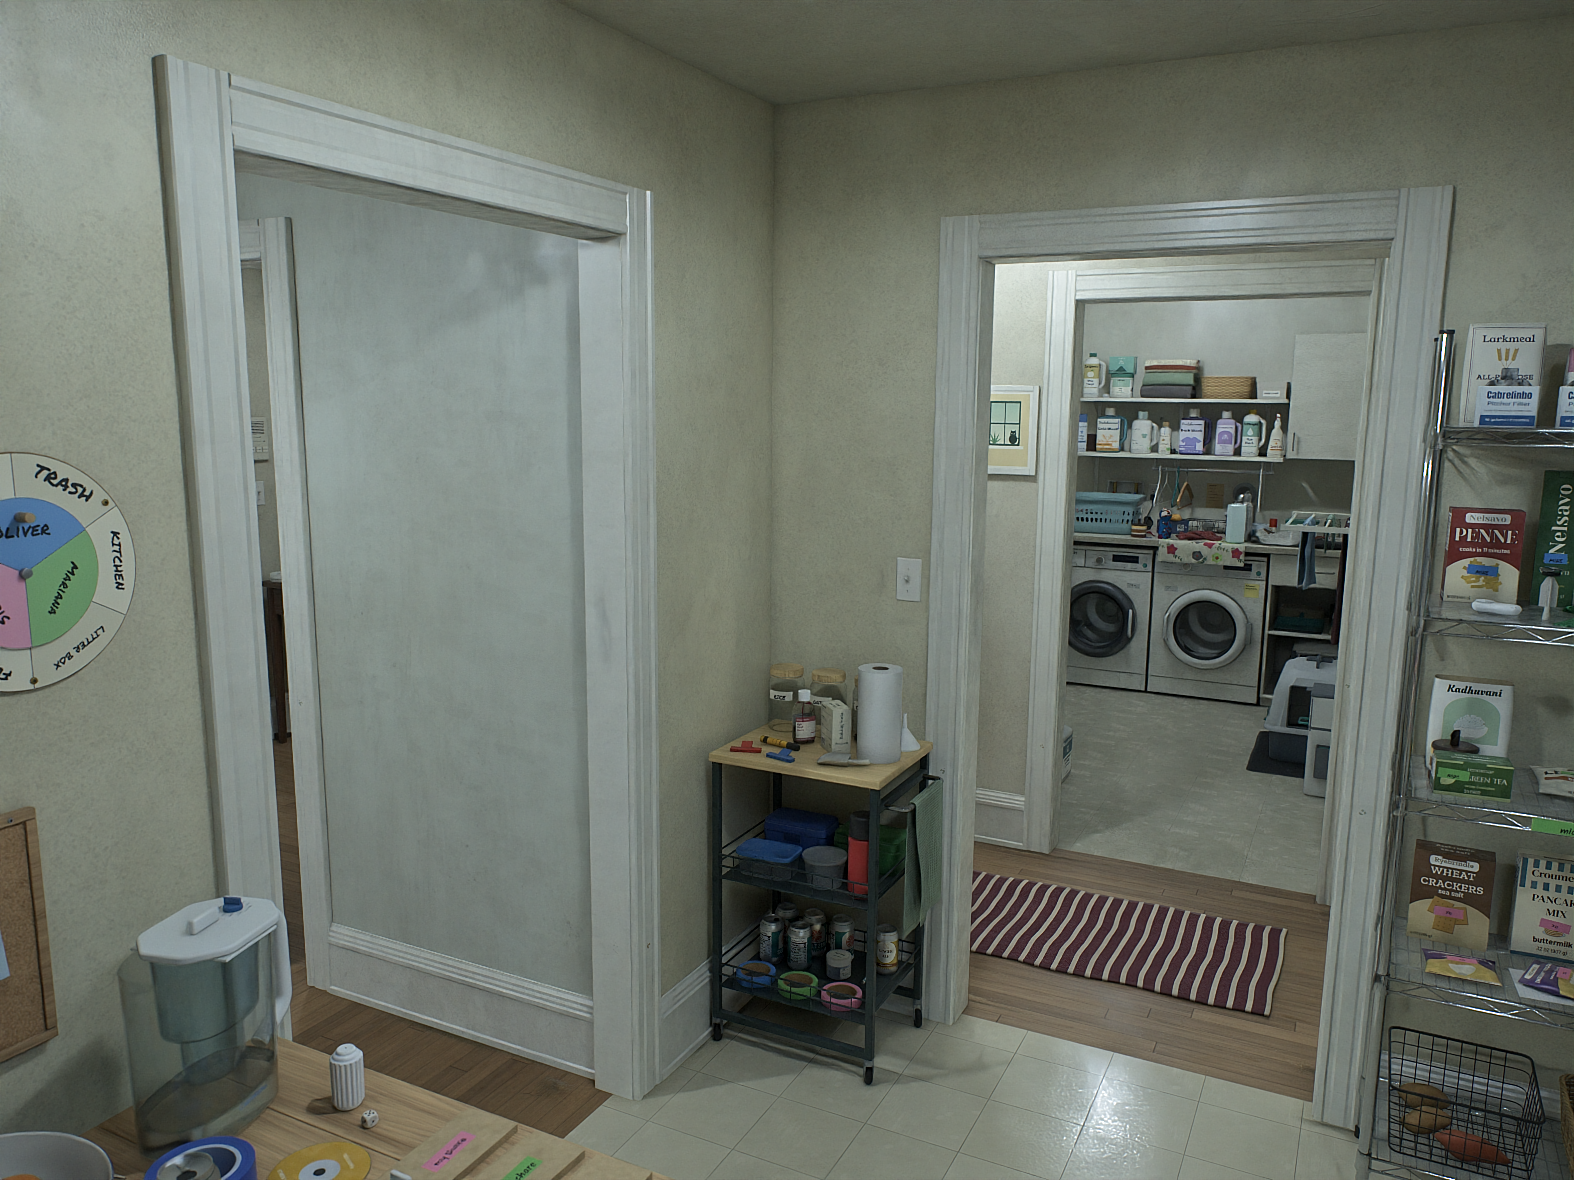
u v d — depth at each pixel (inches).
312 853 130.08
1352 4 88.39
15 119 55.64
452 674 117.62
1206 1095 114.12
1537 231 93.21
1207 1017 128.53
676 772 114.70
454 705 118.11
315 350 119.69
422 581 117.63
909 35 97.02
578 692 110.69
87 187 58.93
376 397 116.85
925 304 116.77
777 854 118.79
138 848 64.43
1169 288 155.30
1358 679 103.19
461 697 117.52
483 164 82.98
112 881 63.23
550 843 115.00
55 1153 53.24
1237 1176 102.27
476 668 116.06
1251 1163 104.03
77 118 58.21
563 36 90.48
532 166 87.38
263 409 220.65
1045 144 109.32
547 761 113.65
